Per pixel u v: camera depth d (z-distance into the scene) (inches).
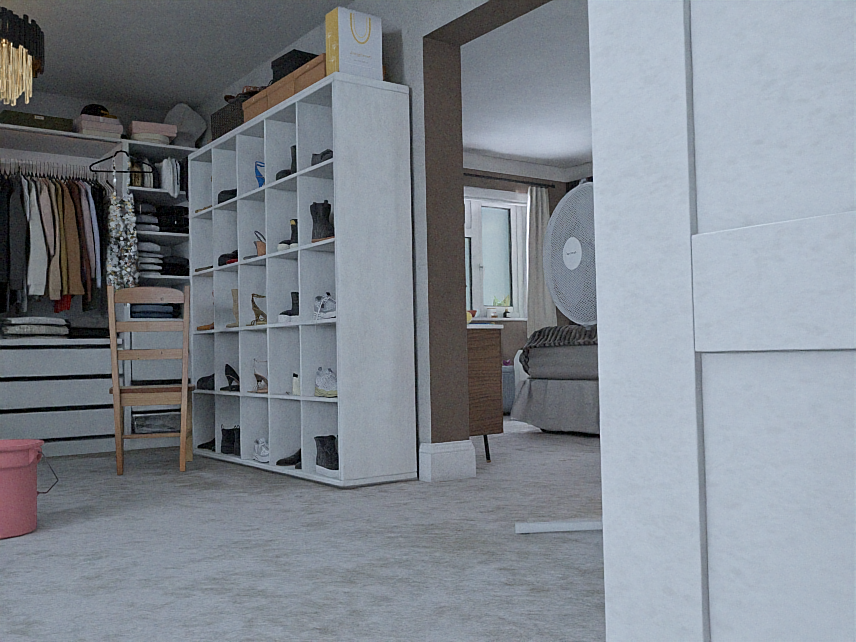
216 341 189.71
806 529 24.34
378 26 151.61
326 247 154.06
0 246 198.86
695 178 27.43
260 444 173.30
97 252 211.28
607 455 29.99
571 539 101.83
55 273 205.62
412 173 155.39
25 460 110.81
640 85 28.82
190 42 192.81
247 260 175.26
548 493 135.11
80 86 222.00
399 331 151.14
